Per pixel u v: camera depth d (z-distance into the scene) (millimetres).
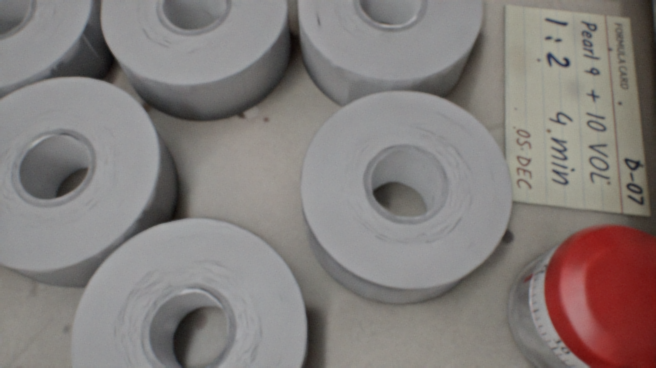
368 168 254
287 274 235
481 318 267
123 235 243
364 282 241
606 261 214
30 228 242
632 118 306
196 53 276
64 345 260
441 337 263
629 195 289
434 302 269
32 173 264
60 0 287
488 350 261
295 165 295
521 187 290
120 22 282
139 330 226
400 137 260
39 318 265
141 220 249
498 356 260
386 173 280
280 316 229
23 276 272
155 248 239
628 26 329
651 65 321
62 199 247
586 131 302
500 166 255
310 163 254
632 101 310
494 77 317
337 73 281
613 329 205
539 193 289
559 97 310
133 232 249
